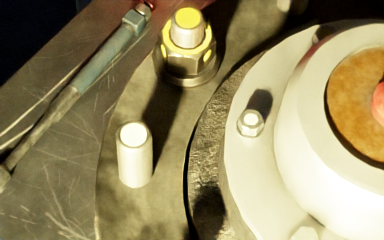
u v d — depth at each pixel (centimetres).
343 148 48.6
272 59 56.7
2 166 76.1
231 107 55.1
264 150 53.5
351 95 50.3
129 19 83.2
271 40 63.6
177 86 61.2
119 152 55.0
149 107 60.9
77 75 80.6
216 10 64.7
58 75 82.2
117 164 58.8
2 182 75.9
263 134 54.0
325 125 49.2
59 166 77.9
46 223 75.4
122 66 82.8
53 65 82.7
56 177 77.4
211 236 55.3
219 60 62.0
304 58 52.0
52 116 78.7
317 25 58.0
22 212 75.9
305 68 51.0
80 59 83.1
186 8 58.7
